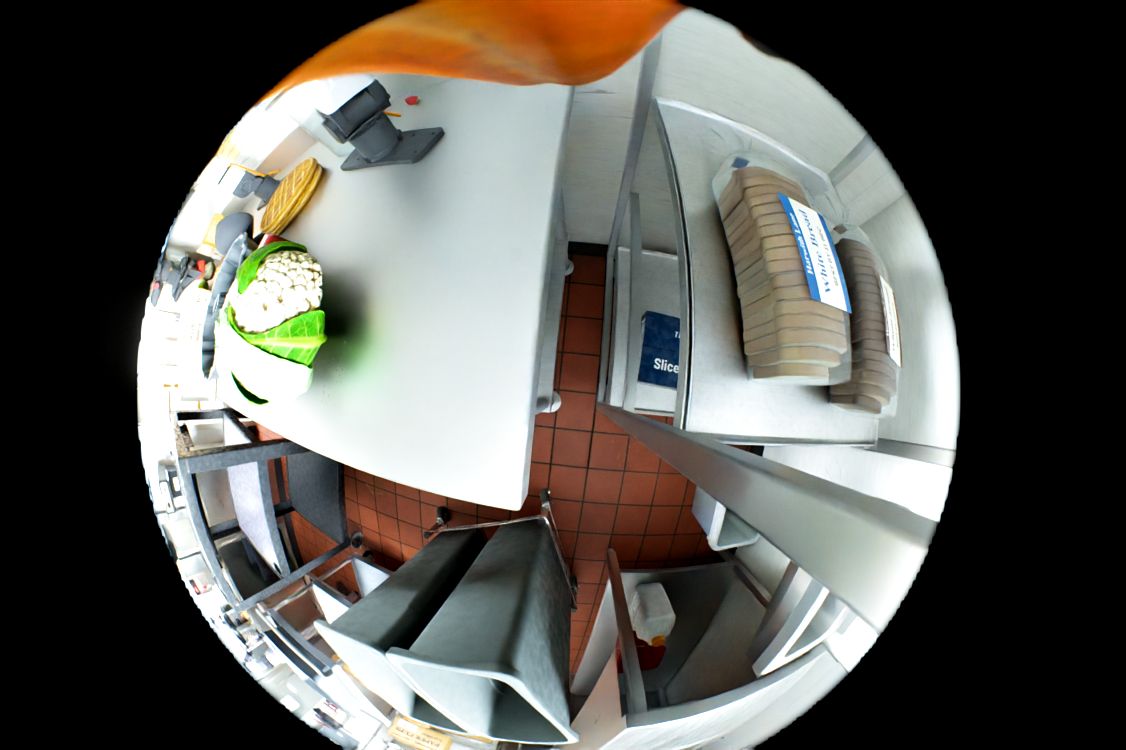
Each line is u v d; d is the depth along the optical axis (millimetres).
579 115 372
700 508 953
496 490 216
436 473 221
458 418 219
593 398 1100
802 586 254
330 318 236
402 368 224
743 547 882
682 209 243
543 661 378
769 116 181
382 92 118
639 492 1079
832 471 490
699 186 251
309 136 233
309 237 247
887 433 274
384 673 361
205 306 290
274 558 547
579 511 1102
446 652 299
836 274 130
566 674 472
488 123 221
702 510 929
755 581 668
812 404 236
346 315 233
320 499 1030
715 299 252
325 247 241
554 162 213
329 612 712
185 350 694
